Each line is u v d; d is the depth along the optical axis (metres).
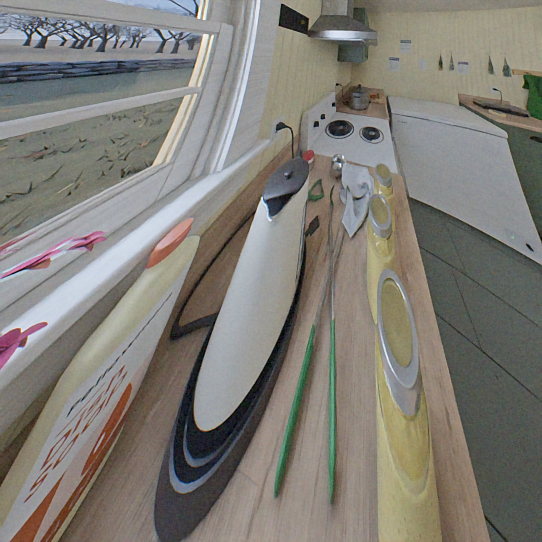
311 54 0.917
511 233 1.326
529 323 1.107
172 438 0.335
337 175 0.633
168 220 0.357
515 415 0.921
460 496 0.328
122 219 0.365
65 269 0.334
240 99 0.460
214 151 0.443
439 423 0.350
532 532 0.813
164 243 0.337
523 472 0.861
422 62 2.195
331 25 0.885
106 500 0.335
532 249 1.298
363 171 0.630
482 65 2.051
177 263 0.348
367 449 0.332
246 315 0.340
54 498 0.311
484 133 1.401
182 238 0.345
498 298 1.136
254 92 0.495
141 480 0.336
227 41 0.460
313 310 0.401
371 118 1.201
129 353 0.326
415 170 1.460
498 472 0.847
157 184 0.388
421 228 1.301
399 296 0.335
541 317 1.140
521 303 1.153
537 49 1.987
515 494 0.836
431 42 2.211
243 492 0.320
